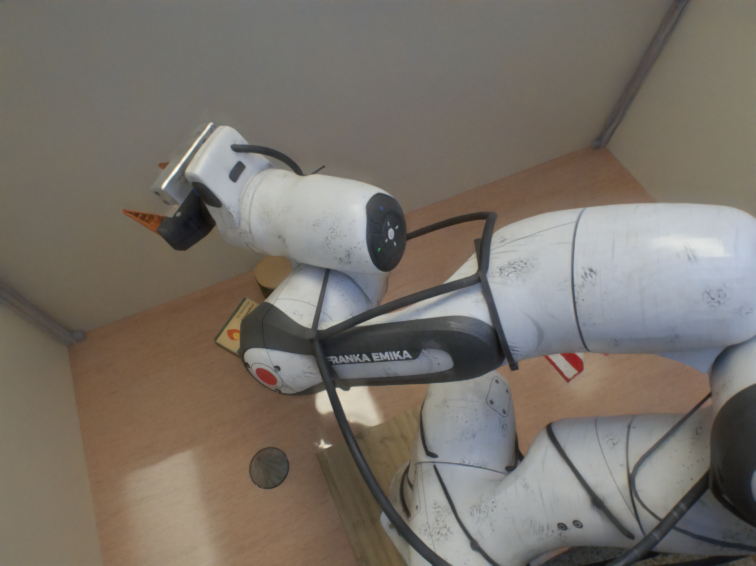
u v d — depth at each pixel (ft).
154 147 2.299
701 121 3.207
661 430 1.243
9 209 2.234
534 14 2.619
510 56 2.809
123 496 2.753
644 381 3.087
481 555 1.461
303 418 2.973
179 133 2.294
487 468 1.613
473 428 1.670
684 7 3.006
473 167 3.609
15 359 2.532
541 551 1.448
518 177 3.916
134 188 2.446
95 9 1.717
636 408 3.002
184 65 2.031
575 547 4.929
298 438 2.915
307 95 2.430
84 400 3.024
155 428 2.941
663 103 3.423
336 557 2.608
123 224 2.612
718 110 3.072
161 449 2.881
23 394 2.480
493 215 1.263
